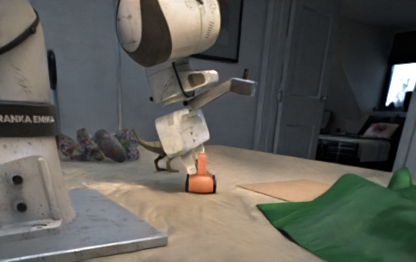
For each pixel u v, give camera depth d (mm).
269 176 955
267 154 1505
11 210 389
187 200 653
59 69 1770
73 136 1917
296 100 2510
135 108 2035
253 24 2225
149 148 898
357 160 4946
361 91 6540
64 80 1799
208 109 2277
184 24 527
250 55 2293
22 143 382
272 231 499
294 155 2708
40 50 381
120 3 510
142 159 1174
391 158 5262
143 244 407
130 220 470
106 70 1883
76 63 1799
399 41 6371
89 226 439
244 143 2521
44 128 397
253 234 483
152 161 1138
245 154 1466
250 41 2257
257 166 1134
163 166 1045
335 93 6765
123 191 701
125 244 394
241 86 627
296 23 2267
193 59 2107
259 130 2477
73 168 940
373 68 6485
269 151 2580
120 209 520
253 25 2228
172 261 383
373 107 6873
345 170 1135
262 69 2346
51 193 407
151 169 981
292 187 803
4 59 350
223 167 1079
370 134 6140
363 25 5987
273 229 508
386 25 6048
